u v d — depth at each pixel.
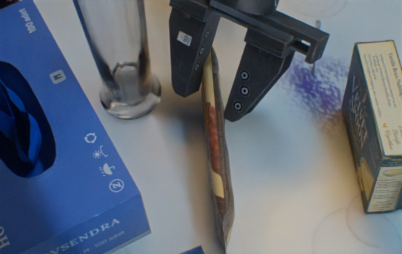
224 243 0.585
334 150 0.650
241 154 0.654
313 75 0.695
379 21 0.726
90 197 0.562
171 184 0.642
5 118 0.595
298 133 0.662
